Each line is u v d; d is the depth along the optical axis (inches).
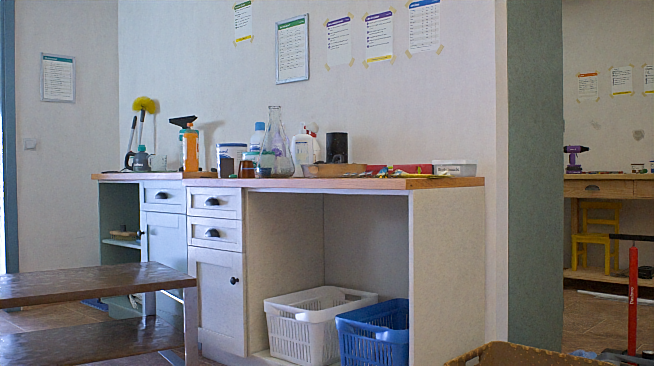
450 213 79.37
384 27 99.31
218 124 133.10
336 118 107.68
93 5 160.14
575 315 136.57
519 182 91.83
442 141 92.04
